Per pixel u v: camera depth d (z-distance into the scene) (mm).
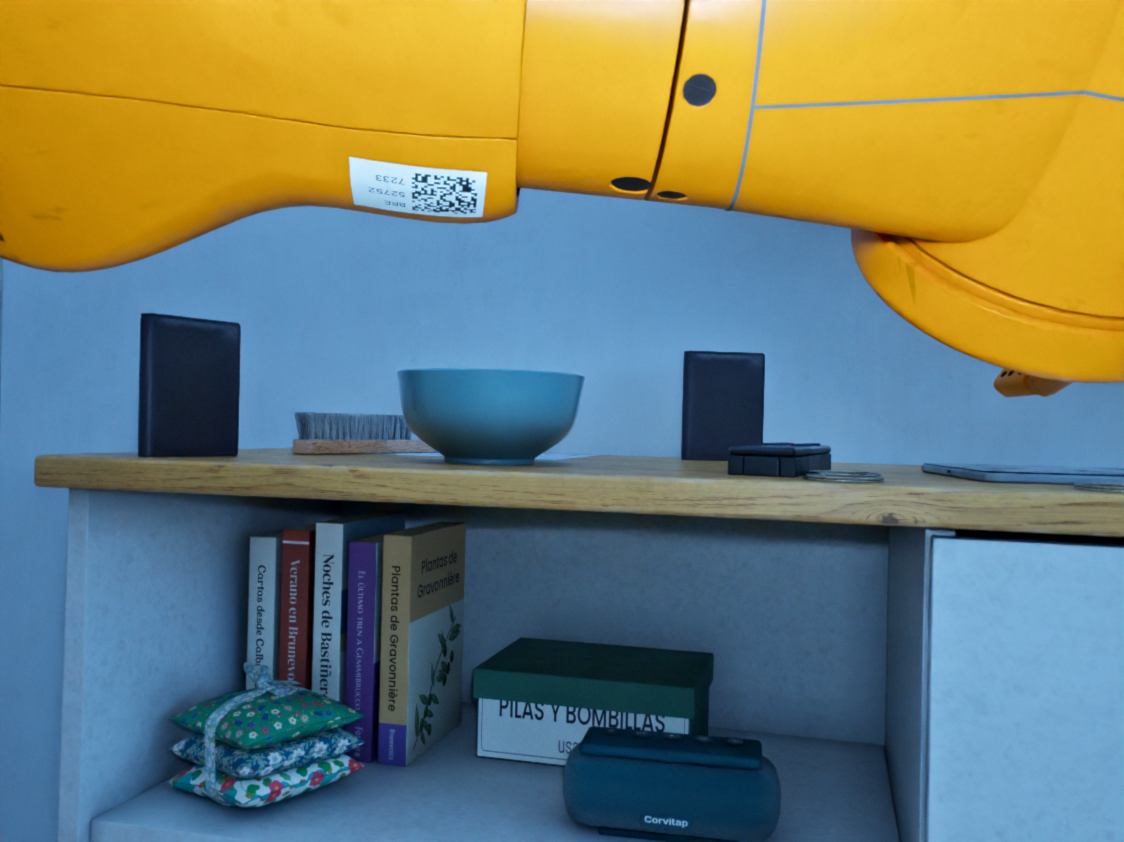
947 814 596
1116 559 573
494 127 179
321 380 1201
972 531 989
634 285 1104
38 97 180
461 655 1040
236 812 800
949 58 174
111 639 800
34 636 1304
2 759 1316
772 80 174
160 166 193
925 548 628
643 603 1073
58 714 1295
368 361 1186
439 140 181
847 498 604
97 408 1281
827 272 1052
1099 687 575
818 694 1027
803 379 1058
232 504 953
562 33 170
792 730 1033
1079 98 181
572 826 785
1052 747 582
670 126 181
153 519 844
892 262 223
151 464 727
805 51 172
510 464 774
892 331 1036
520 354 1138
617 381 1109
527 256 1136
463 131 180
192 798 828
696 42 171
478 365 1151
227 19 164
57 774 1295
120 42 169
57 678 1295
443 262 1162
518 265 1138
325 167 189
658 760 755
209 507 918
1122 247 194
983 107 181
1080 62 177
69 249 216
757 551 1042
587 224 1118
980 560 591
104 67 173
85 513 771
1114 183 186
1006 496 582
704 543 1056
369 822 784
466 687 1124
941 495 591
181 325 772
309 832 764
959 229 203
